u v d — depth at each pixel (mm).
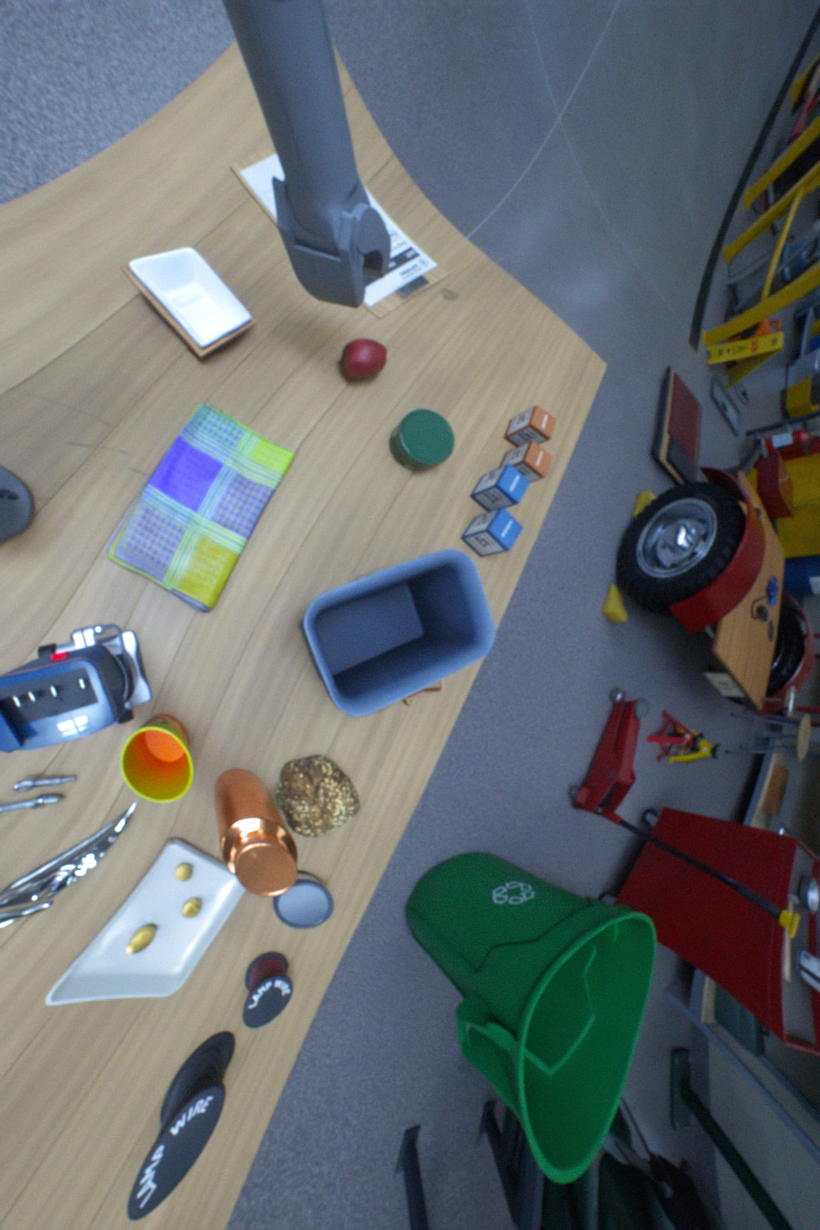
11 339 389
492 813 1755
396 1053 1448
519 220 2021
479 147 1875
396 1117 1445
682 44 3057
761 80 3997
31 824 379
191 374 478
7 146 1001
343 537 604
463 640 578
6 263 395
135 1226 439
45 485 392
